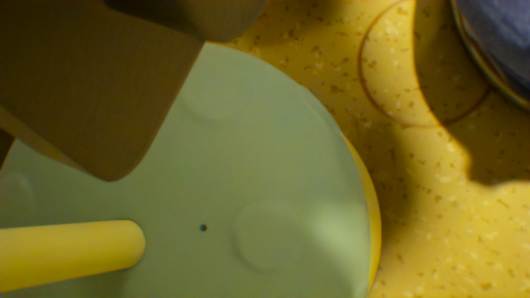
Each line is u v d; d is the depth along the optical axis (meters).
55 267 0.119
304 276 0.145
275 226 0.144
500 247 0.215
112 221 0.143
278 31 0.239
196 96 0.151
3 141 0.216
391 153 0.226
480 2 0.157
